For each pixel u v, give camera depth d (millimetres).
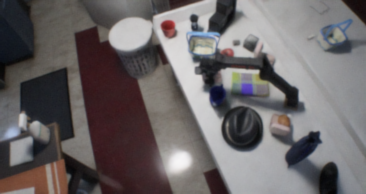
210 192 2121
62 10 3278
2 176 1341
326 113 1433
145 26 2273
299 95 1562
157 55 2809
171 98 2554
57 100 2612
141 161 2277
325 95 1503
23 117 1222
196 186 2151
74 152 2345
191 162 2250
